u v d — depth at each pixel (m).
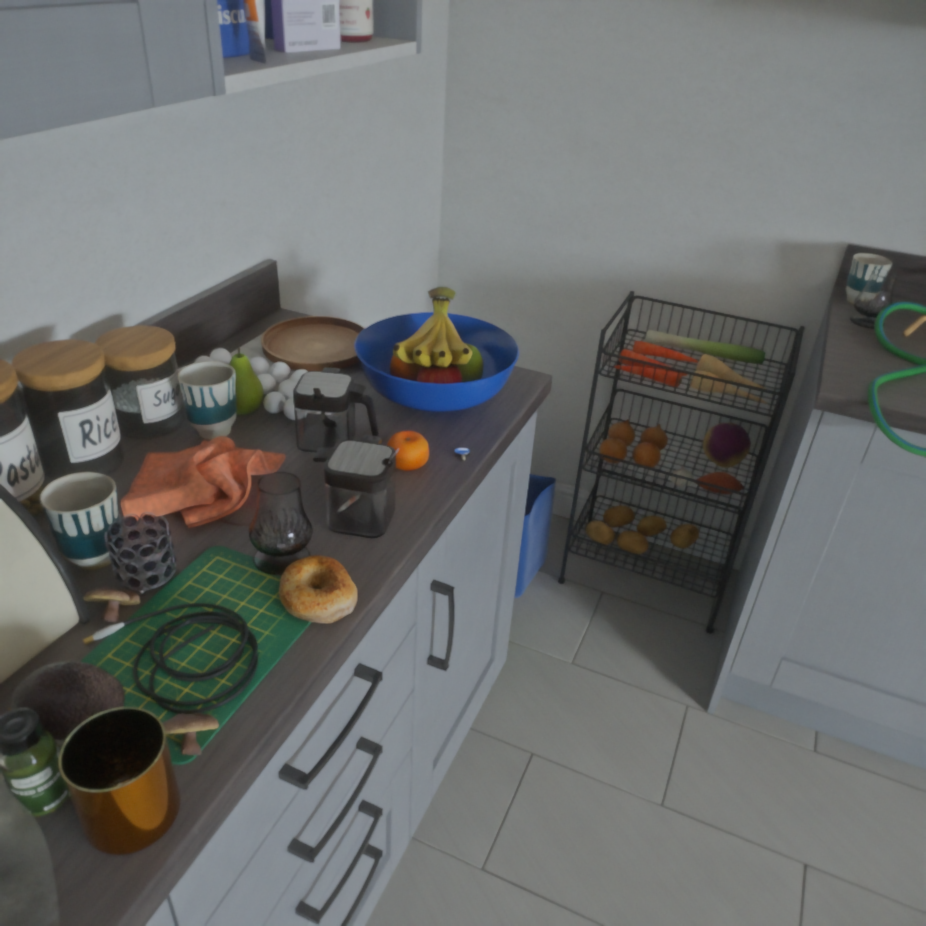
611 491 2.473
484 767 1.795
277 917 0.970
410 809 1.424
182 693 0.801
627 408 2.306
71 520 0.884
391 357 1.387
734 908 1.563
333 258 1.784
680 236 2.004
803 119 1.770
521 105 2.003
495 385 1.245
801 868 1.639
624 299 2.146
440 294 1.335
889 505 1.518
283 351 1.434
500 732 1.876
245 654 0.848
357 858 1.077
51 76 0.675
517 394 1.365
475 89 2.030
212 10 0.821
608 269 2.123
